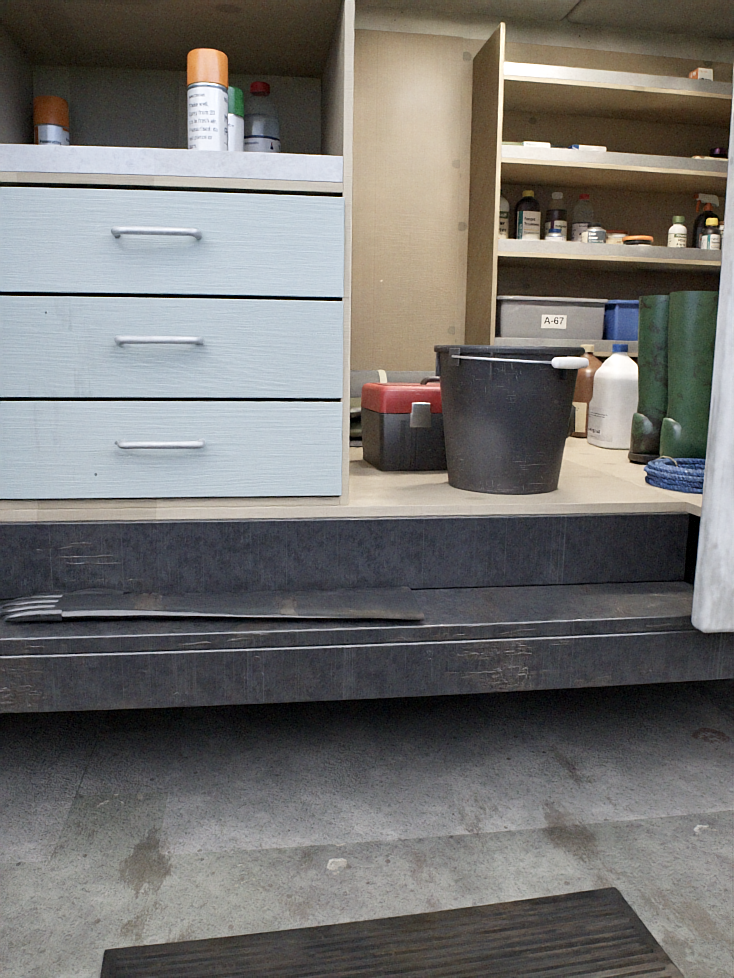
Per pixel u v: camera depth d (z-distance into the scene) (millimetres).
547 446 1411
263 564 1276
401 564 1309
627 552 1364
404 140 2804
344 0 1174
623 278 3005
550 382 1373
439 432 1683
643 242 2702
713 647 1217
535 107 2791
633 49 2904
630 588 1339
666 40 2915
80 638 1076
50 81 1491
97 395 1206
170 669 1099
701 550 1141
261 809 1385
